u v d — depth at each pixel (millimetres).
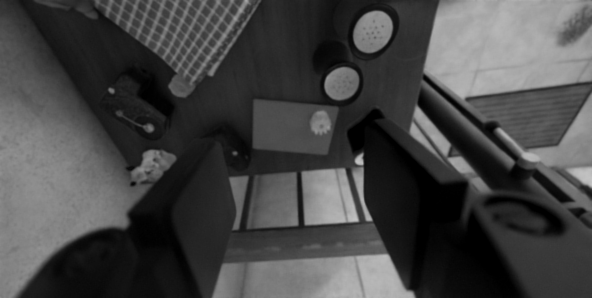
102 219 429
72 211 376
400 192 55
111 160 460
